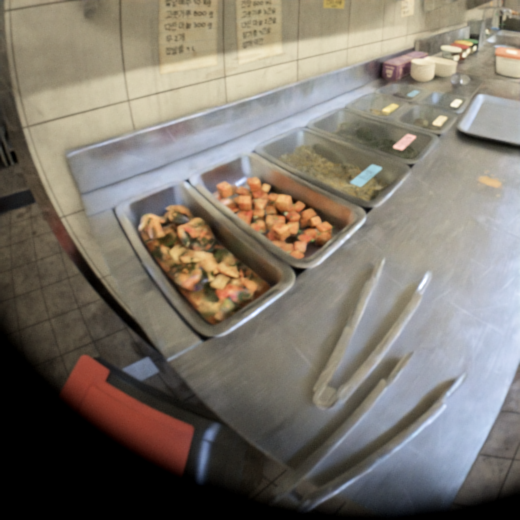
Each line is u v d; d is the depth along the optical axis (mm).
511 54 1422
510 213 456
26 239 438
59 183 274
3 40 176
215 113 611
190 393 298
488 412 98
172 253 317
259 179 591
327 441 70
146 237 327
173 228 375
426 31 1735
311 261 344
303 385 146
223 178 546
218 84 636
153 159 471
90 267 284
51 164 265
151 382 260
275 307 254
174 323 176
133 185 401
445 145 725
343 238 399
